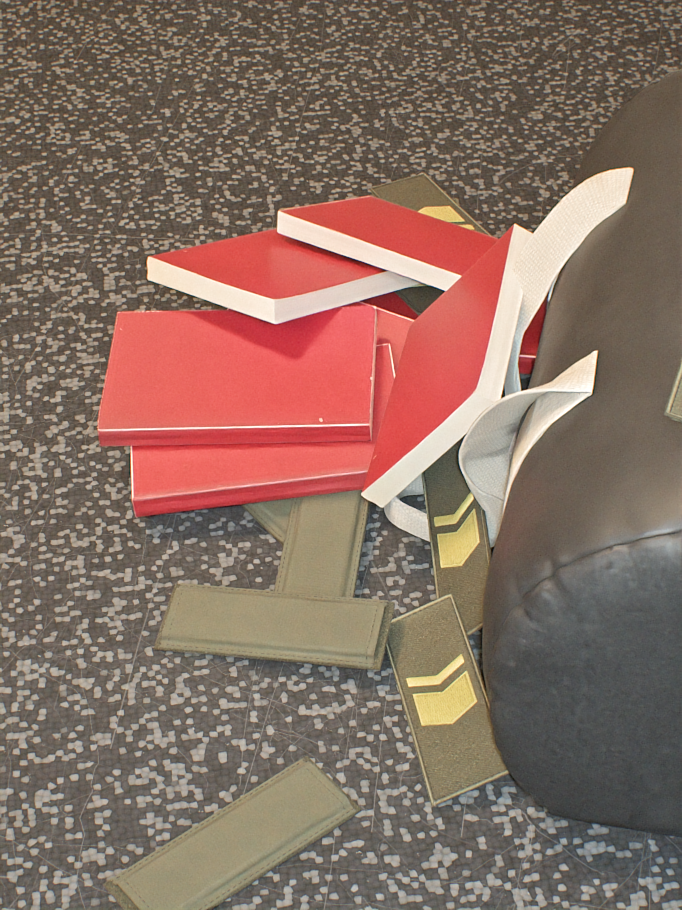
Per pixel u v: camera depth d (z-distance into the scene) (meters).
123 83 1.670
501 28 1.737
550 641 0.959
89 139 1.603
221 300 1.286
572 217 1.184
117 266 1.469
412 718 1.125
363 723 1.128
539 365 1.119
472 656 1.136
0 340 1.402
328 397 1.253
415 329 1.301
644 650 0.944
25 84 1.670
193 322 1.314
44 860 1.057
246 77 1.676
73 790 1.093
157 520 1.259
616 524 0.933
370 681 1.153
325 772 1.101
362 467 1.229
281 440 1.247
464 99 1.646
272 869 1.050
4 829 1.073
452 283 1.307
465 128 1.612
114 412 1.259
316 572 1.198
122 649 1.174
